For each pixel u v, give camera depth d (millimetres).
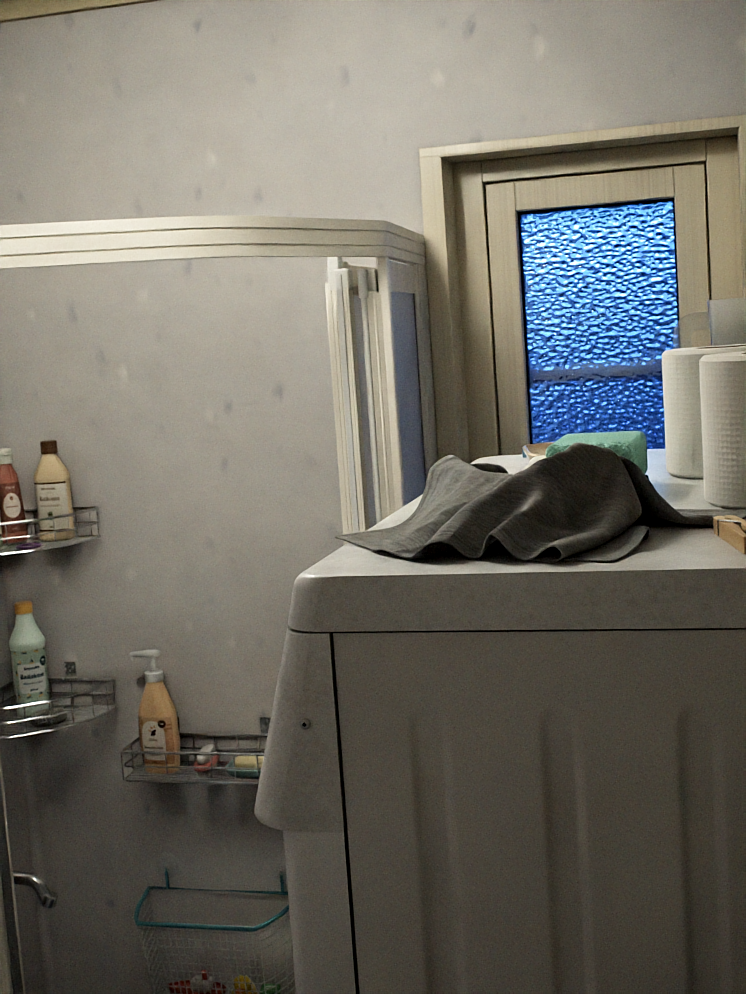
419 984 723
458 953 717
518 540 716
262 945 2567
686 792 675
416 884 716
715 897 678
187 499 2481
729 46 2140
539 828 694
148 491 2498
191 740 2546
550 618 677
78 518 2542
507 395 2405
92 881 2642
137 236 1643
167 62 2377
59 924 2675
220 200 2387
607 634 671
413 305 2202
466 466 835
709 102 2159
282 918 2447
